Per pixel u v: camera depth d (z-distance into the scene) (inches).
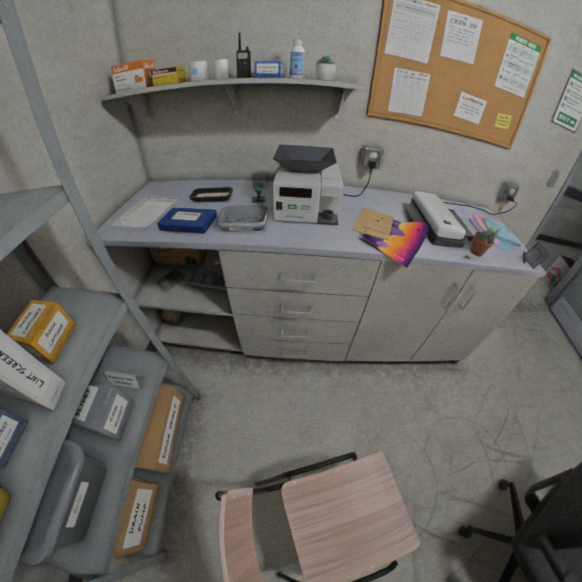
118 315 25.67
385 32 29.83
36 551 11.44
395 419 50.58
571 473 23.90
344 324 46.68
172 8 26.92
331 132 43.56
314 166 35.50
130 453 26.43
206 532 32.62
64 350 21.11
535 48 26.35
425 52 31.24
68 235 30.33
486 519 33.50
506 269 35.20
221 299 49.54
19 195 16.10
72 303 25.71
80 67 24.31
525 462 40.71
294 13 28.83
